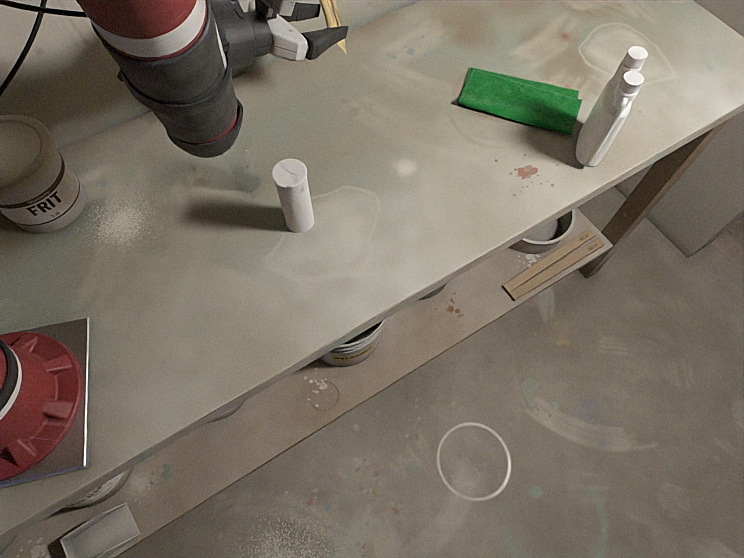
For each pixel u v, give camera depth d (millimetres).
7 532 688
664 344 1760
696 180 1720
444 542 1486
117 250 872
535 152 977
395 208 917
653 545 1491
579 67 1077
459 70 1070
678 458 1597
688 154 1266
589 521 1515
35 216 838
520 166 962
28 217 836
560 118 1007
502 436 1618
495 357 1732
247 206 915
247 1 953
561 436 1621
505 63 1080
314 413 1406
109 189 927
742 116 1492
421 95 1038
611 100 865
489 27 1128
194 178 940
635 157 974
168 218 902
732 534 1507
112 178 938
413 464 1578
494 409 1655
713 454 1604
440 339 1504
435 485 1552
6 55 808
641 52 830
